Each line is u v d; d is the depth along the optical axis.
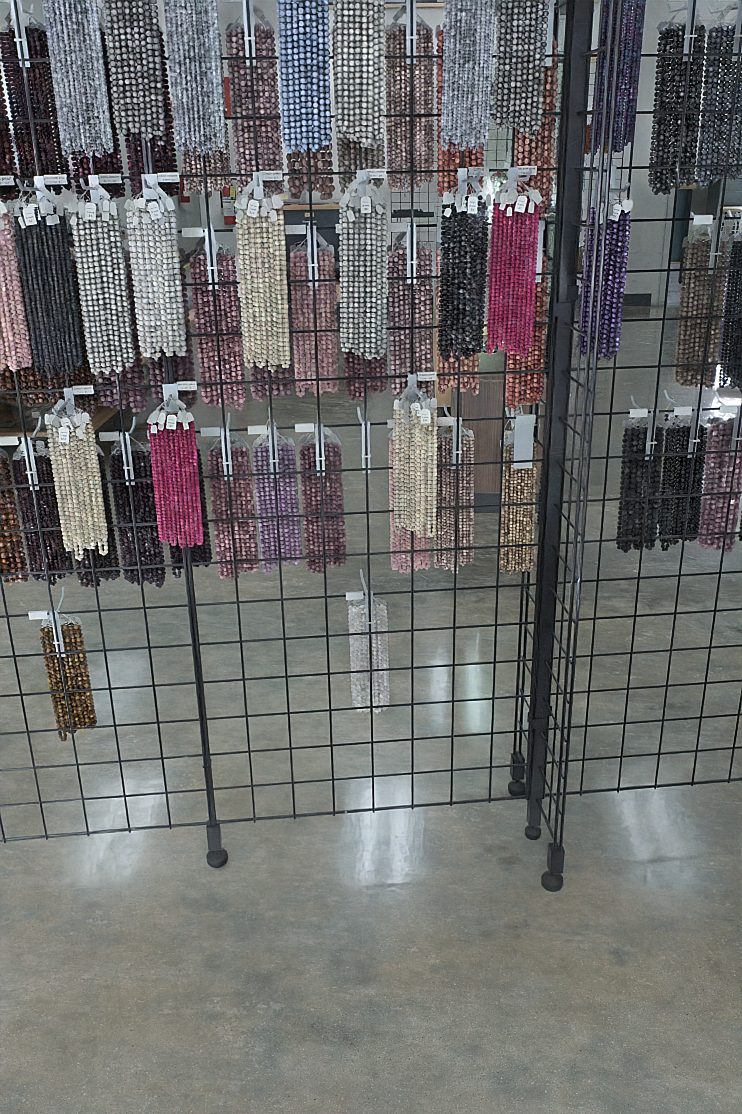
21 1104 1.397
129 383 1.521
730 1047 1.466
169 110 1.391
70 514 1.470
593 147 1.371
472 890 1.784
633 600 2.905
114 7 1.271
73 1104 1.395
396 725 2.297
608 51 1.257
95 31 1.288
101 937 1.691
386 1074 1.433
